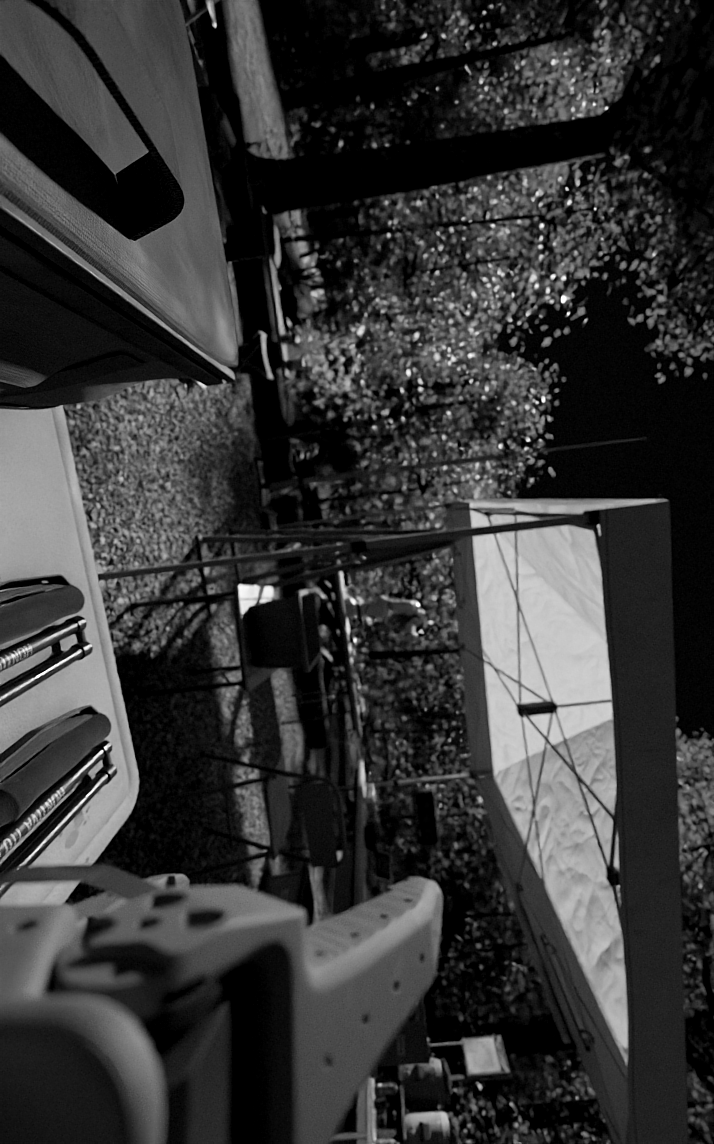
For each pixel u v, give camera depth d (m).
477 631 4.719
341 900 3.567
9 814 0.327
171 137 0.159
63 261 0.157
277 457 5.023
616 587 1.629
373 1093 4.279
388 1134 5.726
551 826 3.722
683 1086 1.921
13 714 0.373
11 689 0.350
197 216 0.304
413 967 0.087
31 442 0.431
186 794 2.023
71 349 0.237
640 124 5.382
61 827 0.382
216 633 2.912
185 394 2.873
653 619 1.640
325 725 5.476
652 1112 1.941
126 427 2.084
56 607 0.396
